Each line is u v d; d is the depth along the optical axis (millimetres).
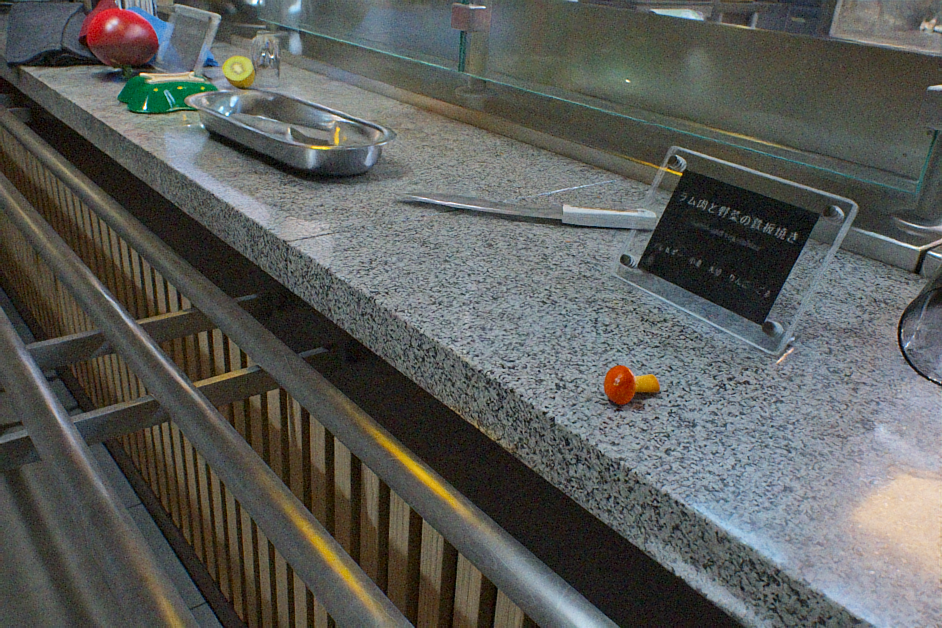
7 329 585
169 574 1343
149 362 556
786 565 323
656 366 469
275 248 629
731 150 900
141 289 1092
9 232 1834
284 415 810
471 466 545
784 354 495
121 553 389
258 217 657
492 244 636
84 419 531
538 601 385
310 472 801
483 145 932
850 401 447
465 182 789
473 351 471
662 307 547
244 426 896
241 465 458
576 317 523
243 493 445
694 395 442
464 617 609
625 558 445
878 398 453
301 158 754
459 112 1043
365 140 814
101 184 1111
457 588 607
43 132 1314
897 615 303
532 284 568
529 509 504
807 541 338
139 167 850
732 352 492
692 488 366
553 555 496
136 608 363
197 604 1289
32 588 1296
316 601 843
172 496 1213
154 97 966
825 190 775
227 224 695
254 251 663
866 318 553
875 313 562
